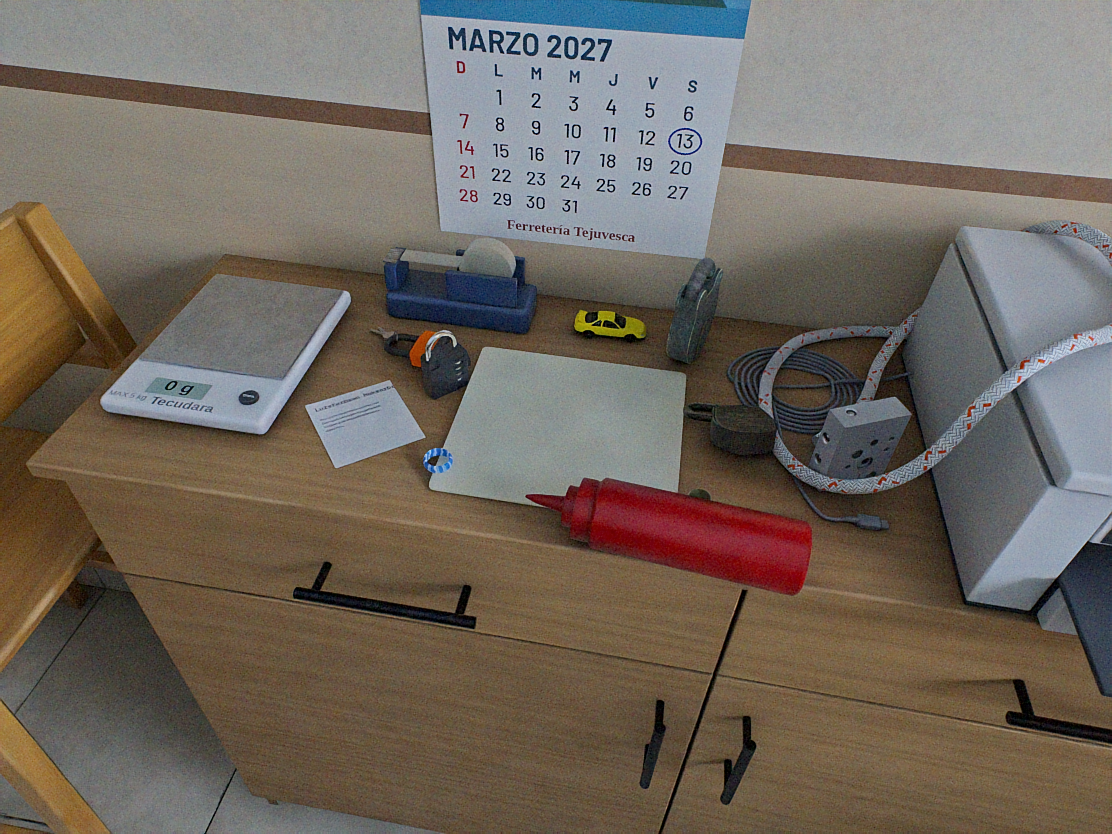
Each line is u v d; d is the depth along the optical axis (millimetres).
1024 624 557
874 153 691
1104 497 473
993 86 639
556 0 650
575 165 744
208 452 652
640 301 837
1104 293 599
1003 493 528
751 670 683
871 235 742
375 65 714
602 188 755
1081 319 572
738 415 666
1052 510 488
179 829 1180
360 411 694
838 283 782
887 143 683
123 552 731
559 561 624
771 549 533
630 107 698
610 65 677
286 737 969
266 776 1074
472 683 790
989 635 592
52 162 849
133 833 1174
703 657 683
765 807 866
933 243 737
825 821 862
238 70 741
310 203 826
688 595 625
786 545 533
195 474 633
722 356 771
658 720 730
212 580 739
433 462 651
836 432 602
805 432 690
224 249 888
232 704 928
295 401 702
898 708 686
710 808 893
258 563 704
